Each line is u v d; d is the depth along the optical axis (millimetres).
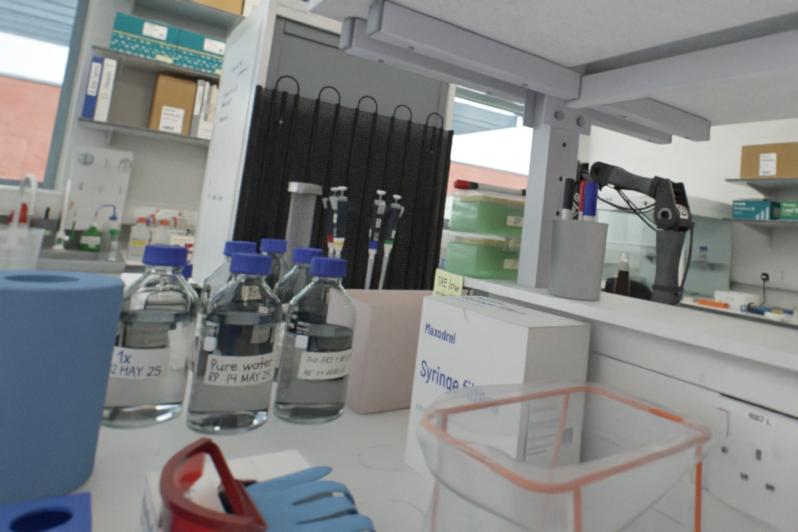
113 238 2474
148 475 453
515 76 694
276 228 1419
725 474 481
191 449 420
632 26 589
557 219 679
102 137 2831
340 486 457
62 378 514
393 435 758
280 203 1426
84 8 3059
